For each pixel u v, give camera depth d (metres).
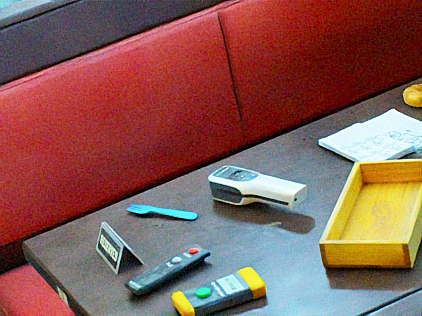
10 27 2.870
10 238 2.971
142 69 2.971
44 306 2.801
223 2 3.049
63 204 2.990
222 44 3.034
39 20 2.888
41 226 2.993
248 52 3.063
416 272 2.021
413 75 3.269
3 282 2.966
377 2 3.157
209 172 2.573
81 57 2.939
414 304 1.362
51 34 2.908
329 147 2.515
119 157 3.009
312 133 2.620
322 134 2.602
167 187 2.559
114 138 2.991
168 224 2.404
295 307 2.018
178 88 3.019
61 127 2.935
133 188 3.054
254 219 2.333
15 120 2.890
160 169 3.062
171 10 3.001
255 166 2.543
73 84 2.921
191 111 3.047
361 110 2.663
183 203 2.472
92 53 2.946
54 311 2.768
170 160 3.063
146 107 3.000
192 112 3.049
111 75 2.948
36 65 2.914
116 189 3.034
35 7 2.877
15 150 2.909
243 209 2.382
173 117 3.033
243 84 3.081
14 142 2.903
